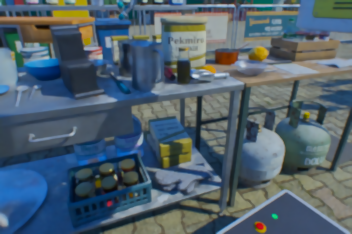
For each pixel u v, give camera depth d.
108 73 1.100
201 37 1.058
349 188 1.499
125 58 1.019
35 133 0.745
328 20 0.417
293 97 1.874
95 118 0.799
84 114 0.779
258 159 1.359
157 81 0.850
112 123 0.830
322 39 1.478
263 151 1.359
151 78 0.853
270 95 3.031
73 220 0.968
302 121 1.590
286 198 1.094
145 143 1.584
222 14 5.040
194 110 2.602
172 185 1.178
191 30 1.028
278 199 1.088
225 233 0.926
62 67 0.859
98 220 1.018
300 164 1.549
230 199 1.337
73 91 0.798
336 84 3.453
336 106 2.710
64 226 0.991
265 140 1.398
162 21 1.012
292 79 1.124
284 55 1.481
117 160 1.231
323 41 1.420
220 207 1.273
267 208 1.040
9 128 0.710
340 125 2.278
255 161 1.367
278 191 1.471
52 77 0.988
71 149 1.899
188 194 1.158
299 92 3.146
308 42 1.386
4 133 0.710
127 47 0.995
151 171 1.318
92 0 1.083
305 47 1.394
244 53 5.657
